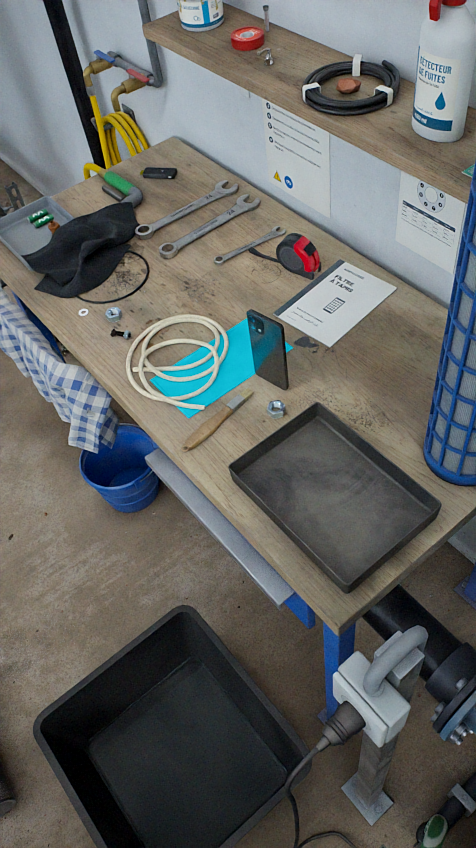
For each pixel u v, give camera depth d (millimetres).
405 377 1212
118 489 1892
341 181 1374
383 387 1203
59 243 1491
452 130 958
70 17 1908
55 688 1757
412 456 1109
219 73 1200
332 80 1115
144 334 1330
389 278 1374
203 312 1363
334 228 1485
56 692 1750
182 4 1243
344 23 1132
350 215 1414
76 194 1660
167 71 1663
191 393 1222
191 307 1376
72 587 1926
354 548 1016
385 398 1187
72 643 1826
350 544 1021
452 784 1541
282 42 1215
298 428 1155
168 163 1706
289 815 1534
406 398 1183
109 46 1824
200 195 1610
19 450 2244
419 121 976
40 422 2309
